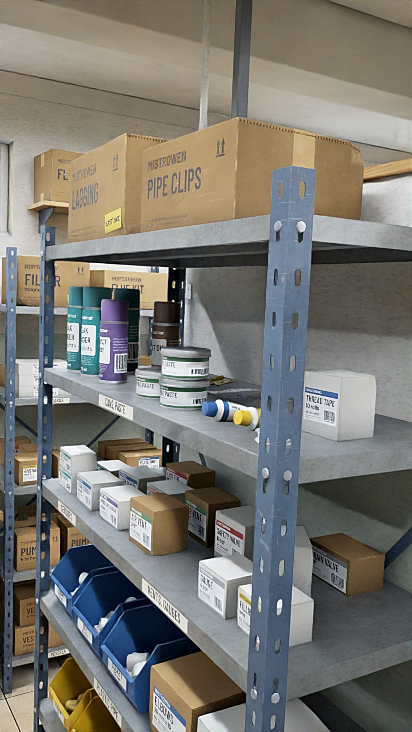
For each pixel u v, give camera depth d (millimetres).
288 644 817
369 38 2370
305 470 805
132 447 3421
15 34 2690
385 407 1169
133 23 1927
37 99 3304
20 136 3285
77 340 1535
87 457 1555
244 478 1564
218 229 884
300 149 1022
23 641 3049
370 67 2387
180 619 998
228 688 1093
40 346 1597
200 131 1039
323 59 2280
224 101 3497
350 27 2322
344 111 3589
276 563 793
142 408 1106
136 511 1237
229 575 985
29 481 2981
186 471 1554
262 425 797
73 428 3593
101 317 1389
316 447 869
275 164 1000
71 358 1544
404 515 1135
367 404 933
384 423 1062
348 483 1255
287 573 803
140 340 3735
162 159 1142
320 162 1047
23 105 3276
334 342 1282
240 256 1513
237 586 978
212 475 1565
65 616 1556
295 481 794
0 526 3451
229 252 1172
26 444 3266
